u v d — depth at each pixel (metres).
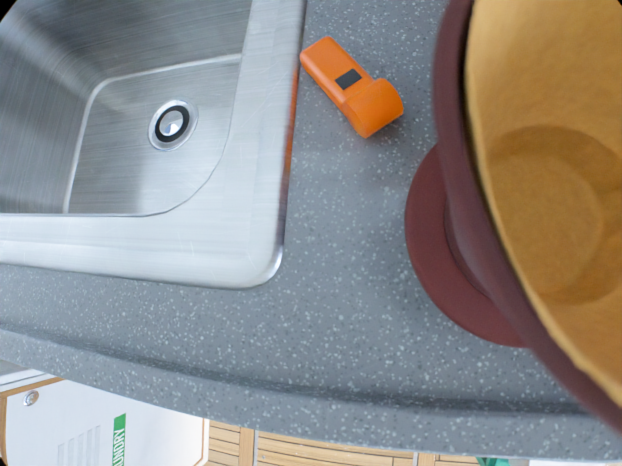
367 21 0.159
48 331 0.170
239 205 0.153
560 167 0.116
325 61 0.144
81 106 0.441
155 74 0.431
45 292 0.175
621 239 0.099
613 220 0.103
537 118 0.101
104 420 0.600
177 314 0.153
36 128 0.376
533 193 0.117
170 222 0.159
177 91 0.415
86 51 0.390
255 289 0.147
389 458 0.928
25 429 0.435
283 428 0.120
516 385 0.118
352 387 0.131
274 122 0.154
